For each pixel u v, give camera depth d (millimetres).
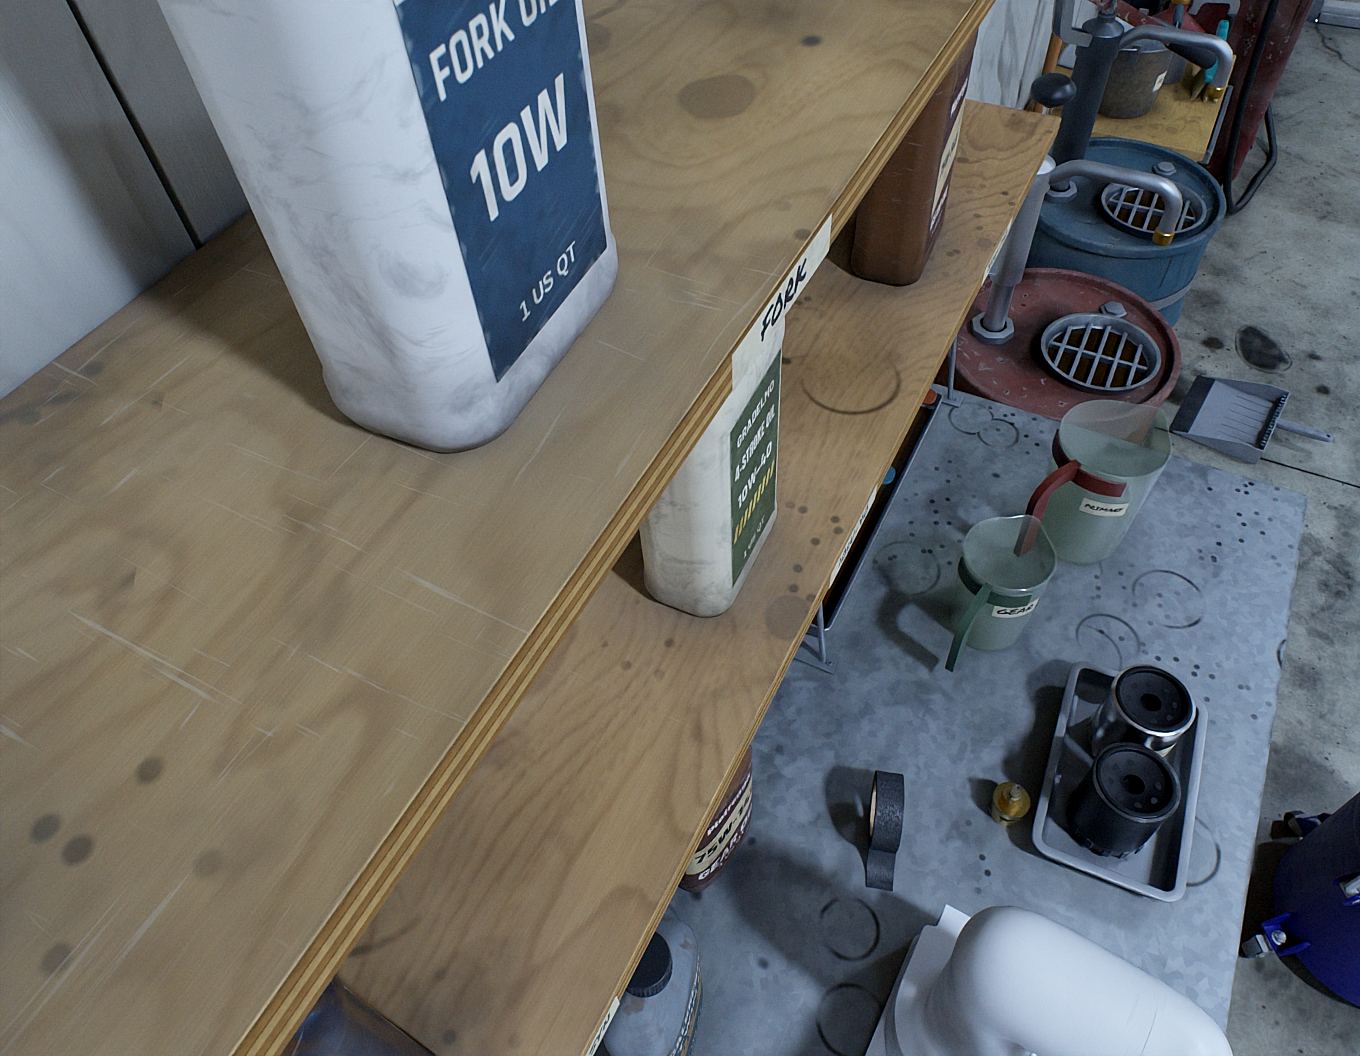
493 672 239
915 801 964
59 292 321
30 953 202
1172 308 1786
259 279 345
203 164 354
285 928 203
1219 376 2575
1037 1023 597
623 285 333
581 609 269
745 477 535
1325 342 2637
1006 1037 624
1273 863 1776
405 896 501
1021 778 974
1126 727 909
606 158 385
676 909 910
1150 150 1836
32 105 294
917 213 737
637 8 467
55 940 203
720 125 396
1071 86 1222
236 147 221
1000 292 1468
